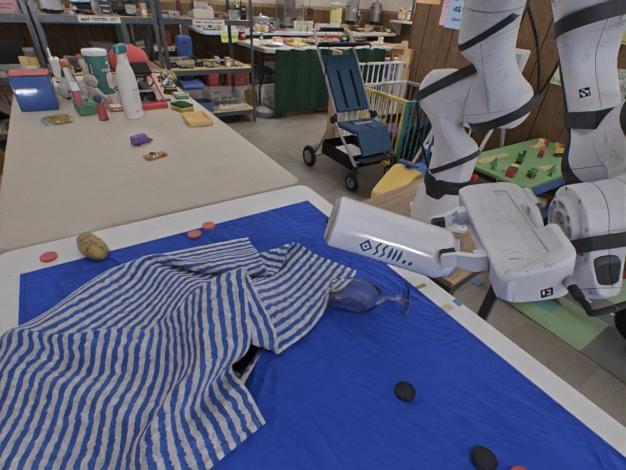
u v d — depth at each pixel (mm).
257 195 988
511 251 364
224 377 509
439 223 460
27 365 490
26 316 587
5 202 878
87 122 1408
